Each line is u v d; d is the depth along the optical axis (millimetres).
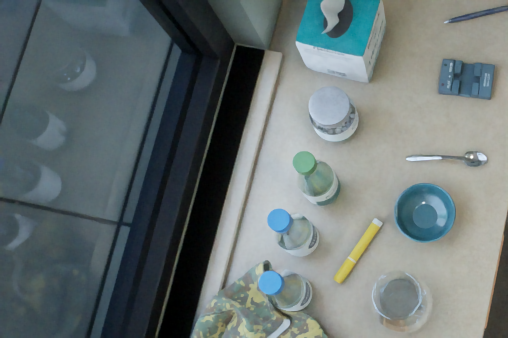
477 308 1287
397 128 1348
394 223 1316
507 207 1319
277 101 1359
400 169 1334
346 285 1297
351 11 1256
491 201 1321
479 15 1378
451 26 1383
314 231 1244
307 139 1346
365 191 1327
